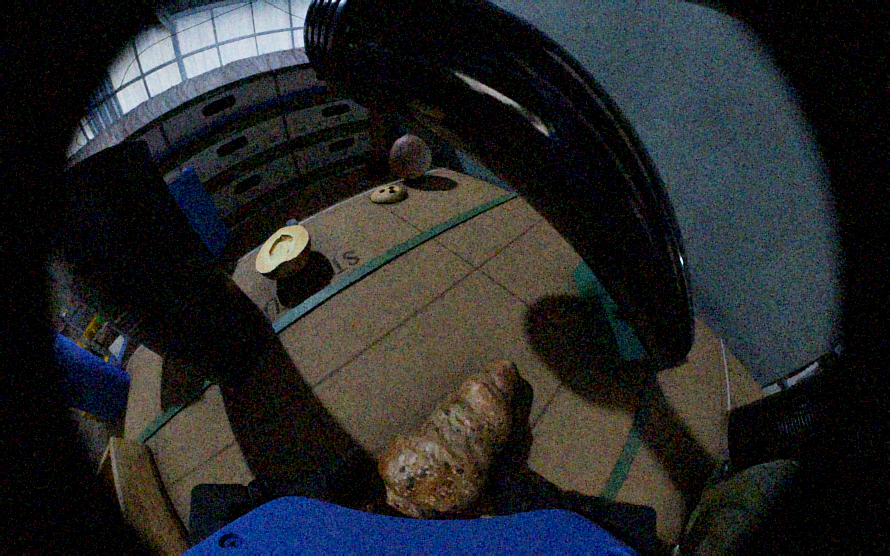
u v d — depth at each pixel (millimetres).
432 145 530
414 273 211
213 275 85
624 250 52
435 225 273
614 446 89
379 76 54
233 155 248
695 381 102
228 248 253
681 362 123
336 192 371
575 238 67
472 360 150
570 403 121
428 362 148
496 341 161
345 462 62
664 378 117
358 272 207
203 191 174
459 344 159
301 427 101
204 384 94
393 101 67
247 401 102
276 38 1066
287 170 390
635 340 125
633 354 117
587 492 69
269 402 107
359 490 65
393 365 145
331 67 53
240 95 172
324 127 390
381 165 418
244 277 201
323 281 200
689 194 150
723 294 141
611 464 79
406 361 148
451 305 185
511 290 198
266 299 179
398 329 167
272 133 296
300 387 123
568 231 67
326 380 131
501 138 54
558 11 103
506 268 219
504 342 160
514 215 302
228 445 69
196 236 72
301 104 300
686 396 95
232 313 100
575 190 52
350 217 292
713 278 155
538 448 101
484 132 56
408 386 135
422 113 65
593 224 55
